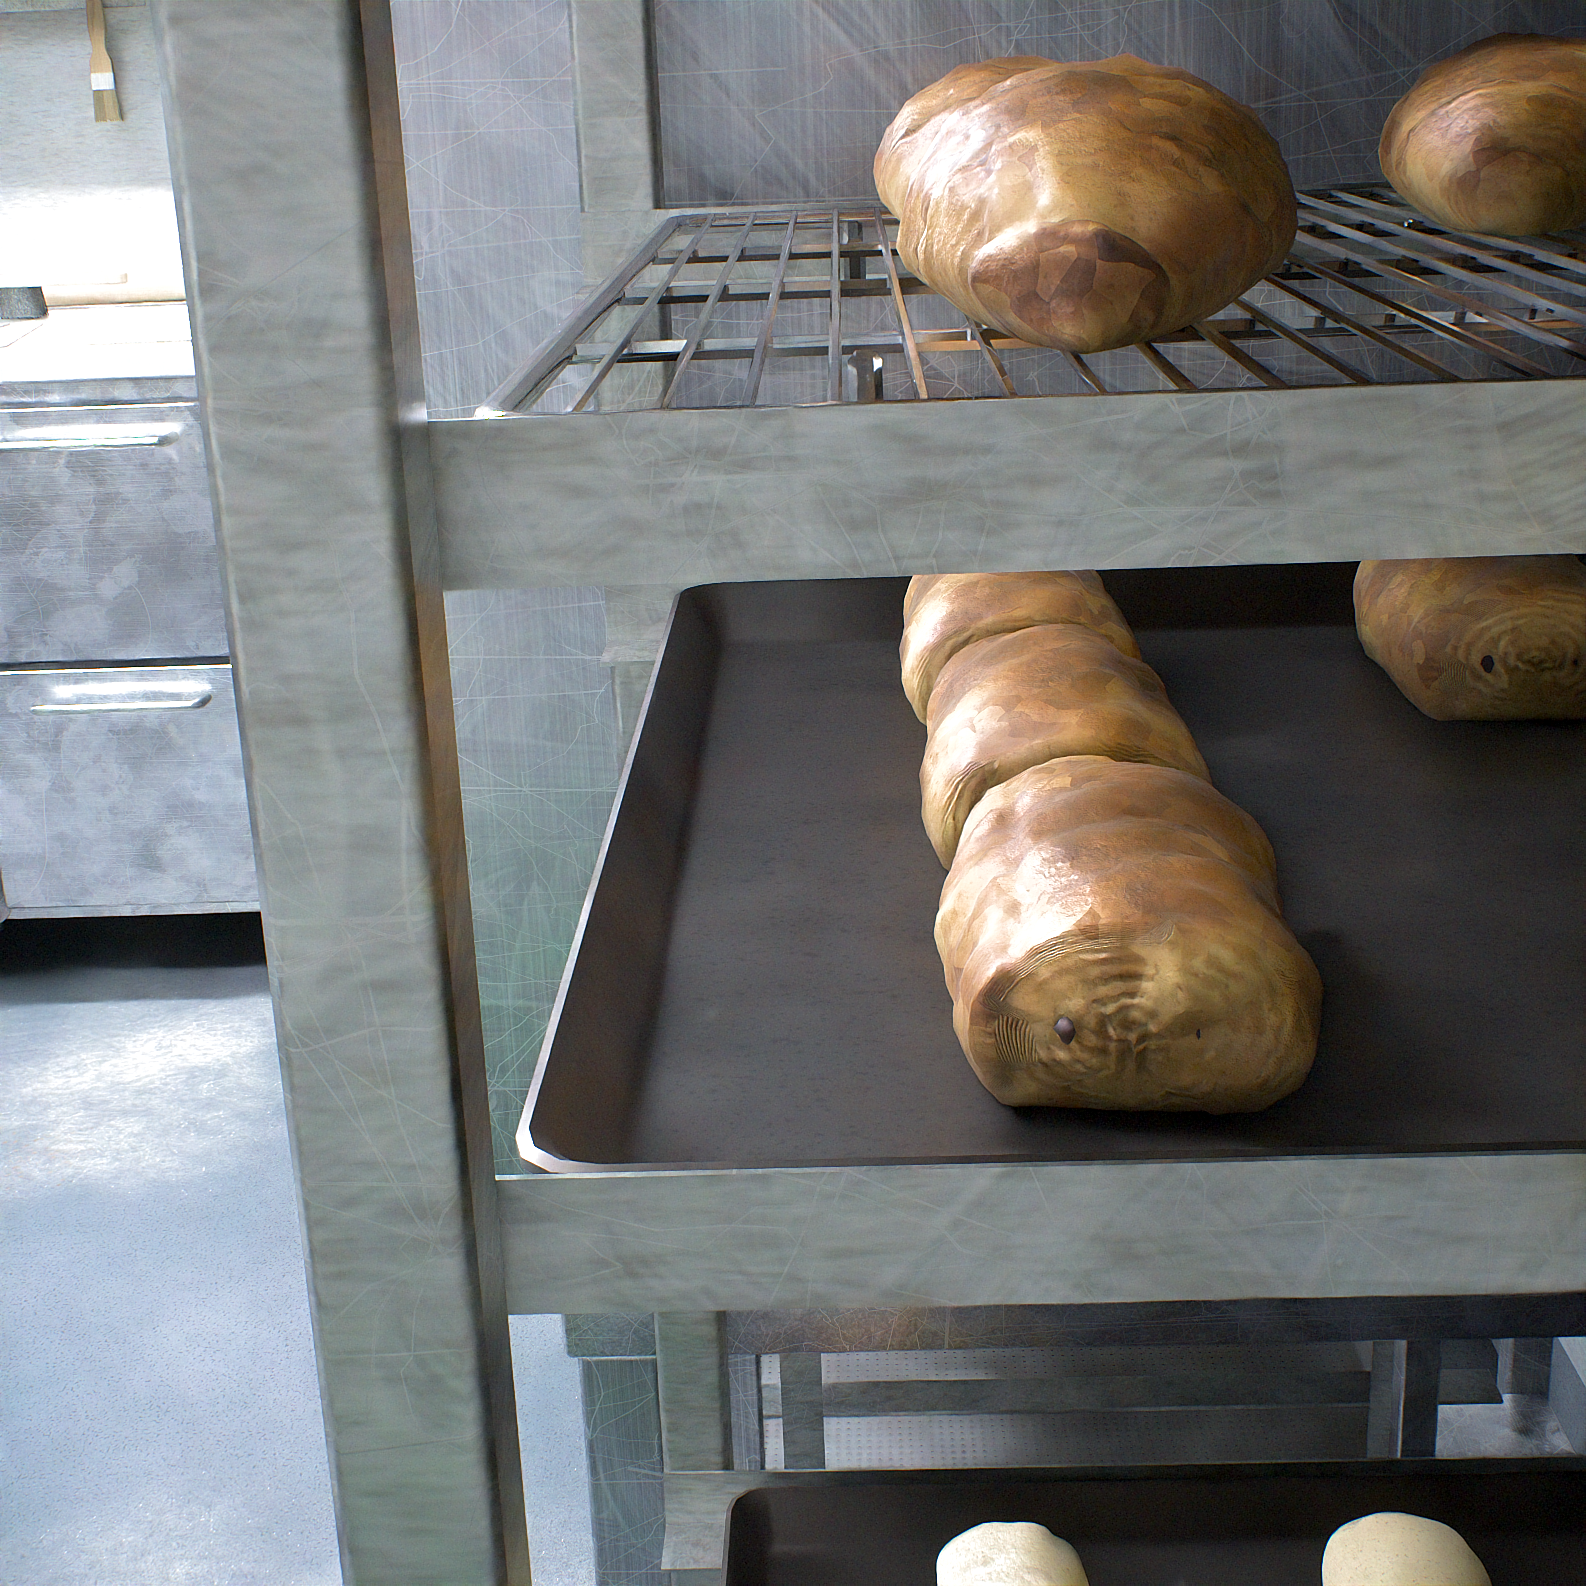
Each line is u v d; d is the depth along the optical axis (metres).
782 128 0.774
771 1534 0.826
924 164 0.394
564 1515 1.981
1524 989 0.437
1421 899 0.484
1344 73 0.763
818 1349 0.929
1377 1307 0.916
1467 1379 1.190
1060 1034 0.382
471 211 0.785
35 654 2.936
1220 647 0.688
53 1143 2.713
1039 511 0.304
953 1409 1.183
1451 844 0.515
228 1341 2.275
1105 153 0.356
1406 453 0.300
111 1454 2.096
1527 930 0.465
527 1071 0.891
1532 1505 0.817
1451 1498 0.819
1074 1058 0.382
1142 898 0.382
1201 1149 0.380
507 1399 0.340
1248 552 0.305
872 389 0.381
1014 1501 0.825
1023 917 0.395
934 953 0.466
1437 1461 0.828
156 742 2.971
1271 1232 0.338
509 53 0.768
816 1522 0.826
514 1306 0.345
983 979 0.385
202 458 2.847
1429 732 0.597
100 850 3.022
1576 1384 1.923
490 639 0.835
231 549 0.283
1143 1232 0.338
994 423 0.300
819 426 0.301
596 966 0.428
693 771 0.588
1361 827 0.529
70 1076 2.893
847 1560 0.816
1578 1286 0.340
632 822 0.506
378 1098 0.306
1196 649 0.687
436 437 0.302
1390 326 0.399
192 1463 2.077
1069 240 0.346
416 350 0.292
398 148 0.285
